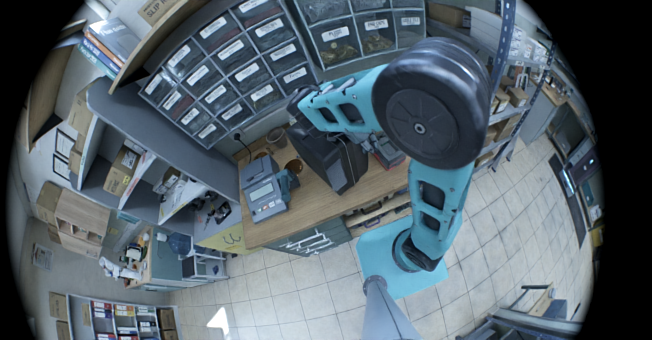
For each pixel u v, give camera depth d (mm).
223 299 1758
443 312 952
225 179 915
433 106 75
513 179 917
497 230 924
